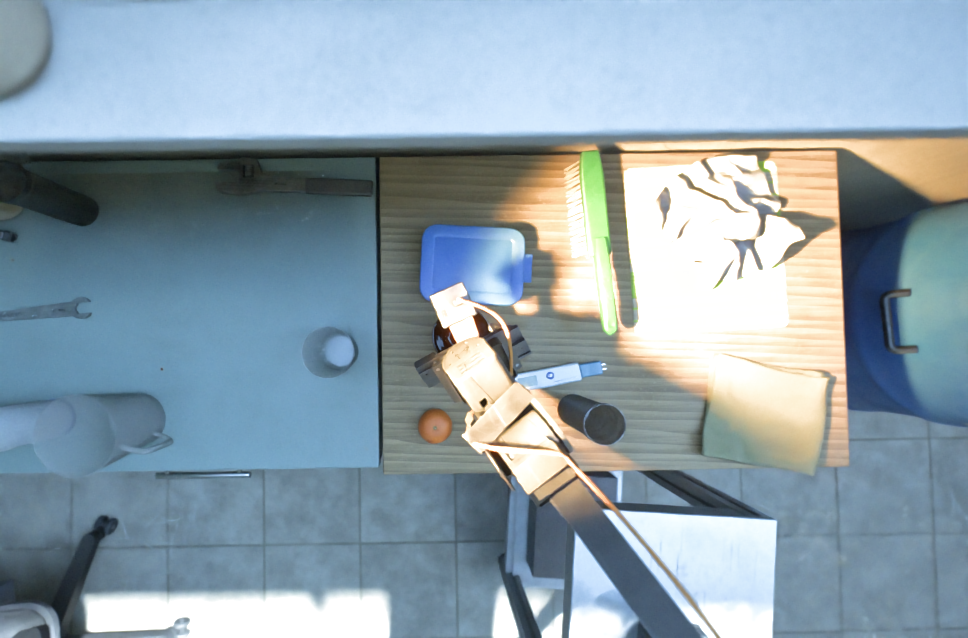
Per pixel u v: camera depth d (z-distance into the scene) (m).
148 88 0.290
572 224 0.814
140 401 0.810
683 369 0.815
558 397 0.812
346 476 1.599
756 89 0.291
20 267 0.816
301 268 0.818
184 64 0.290
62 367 0.811
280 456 0.808
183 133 0.289
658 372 0.814
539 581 1.441
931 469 1.607
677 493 1.062
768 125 0.290
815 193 0.826
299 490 1.597
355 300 0.817
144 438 0.808
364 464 0.808
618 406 0.812
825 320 0.818
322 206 0.822
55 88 0.289
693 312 0.816
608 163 0.826
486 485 1.600
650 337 0.816
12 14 0.258
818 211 0.825
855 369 1.138
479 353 0.542
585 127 0.290
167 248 0.818
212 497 1.595
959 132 0.298
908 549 1.597
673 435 0.811
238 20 0.291
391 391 0.812
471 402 0.544
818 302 0.819
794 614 1.589
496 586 1.589
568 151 0.848
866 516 1.601
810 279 0.821
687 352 0.816
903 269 1.001
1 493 1.593
